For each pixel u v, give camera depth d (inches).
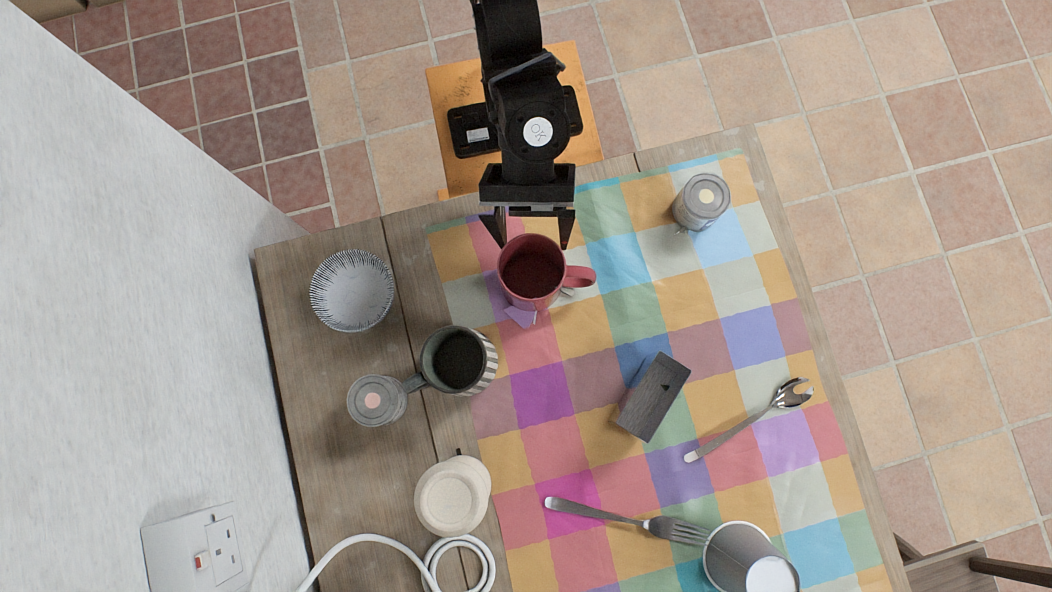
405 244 32.76
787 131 65.52
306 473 30.73
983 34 67.59
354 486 30.63
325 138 65.37
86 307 19.01
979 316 62.07
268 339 33.00
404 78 66.56
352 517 30.37
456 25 67.64
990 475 59.34
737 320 31.95
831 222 63.77
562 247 29.34
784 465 30.74
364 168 64.77
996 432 60.10
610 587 29.70
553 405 31.16
